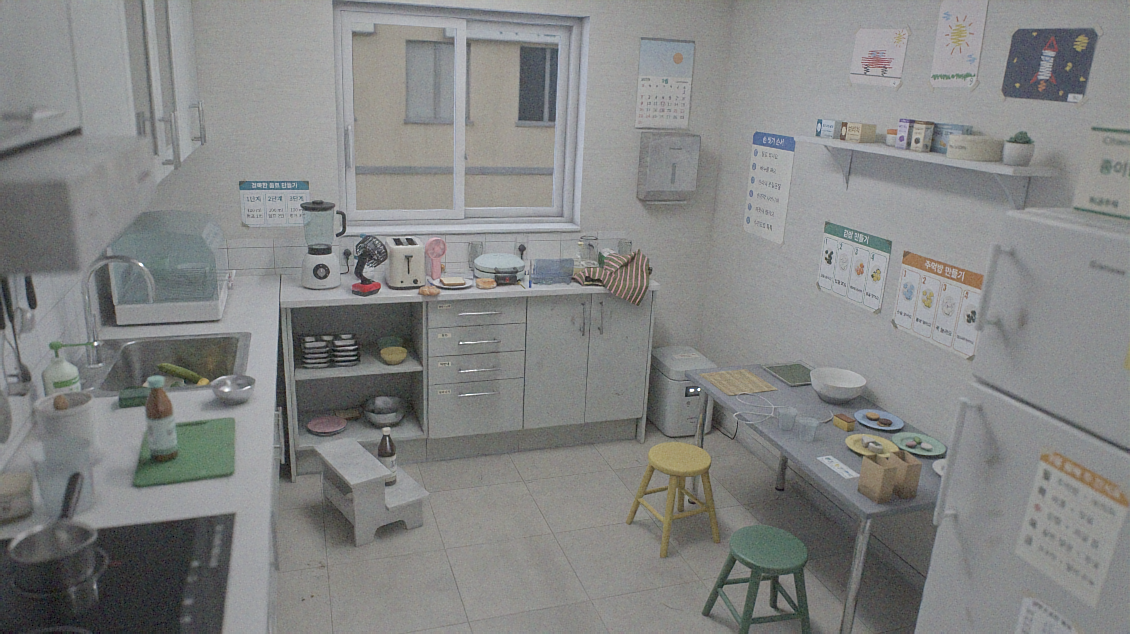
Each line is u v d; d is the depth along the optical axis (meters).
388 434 3.199
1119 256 1.525
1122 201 1.660
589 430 4.025
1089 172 1.723
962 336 2.698
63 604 1.376
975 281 2.632
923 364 2.881
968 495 1.919
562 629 2.675
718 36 4.003
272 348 2.695
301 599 2.756
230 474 1.852
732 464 3.899
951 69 2.677
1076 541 1.642
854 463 2.615
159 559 1.520
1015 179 2.462
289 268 3.648
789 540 2.623
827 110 3.326
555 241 4.038
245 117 3.405
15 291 1.833
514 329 3.654
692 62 3.989
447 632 2.633
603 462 3.858
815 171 3.428
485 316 3.589
